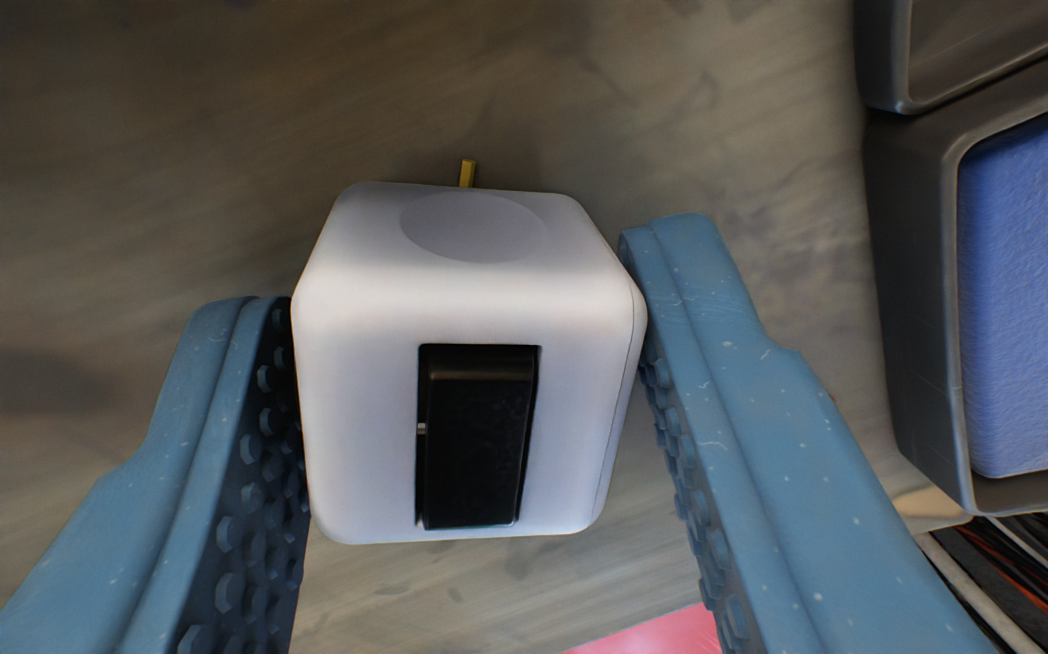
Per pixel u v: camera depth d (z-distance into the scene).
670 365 0.054
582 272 0.053
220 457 0.055
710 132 0.080
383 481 0.056
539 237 0.061
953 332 0.083
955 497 0.104
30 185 0.072
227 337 0.064
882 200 0.083
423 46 0.070
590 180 0.081
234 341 0.064
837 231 0.091
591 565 0.123
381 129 0.074
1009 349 0.089
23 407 0.086
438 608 0.123
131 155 0.071
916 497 0.126
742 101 0.079
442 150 0.076
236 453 0.056
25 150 0.070
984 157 0.073
